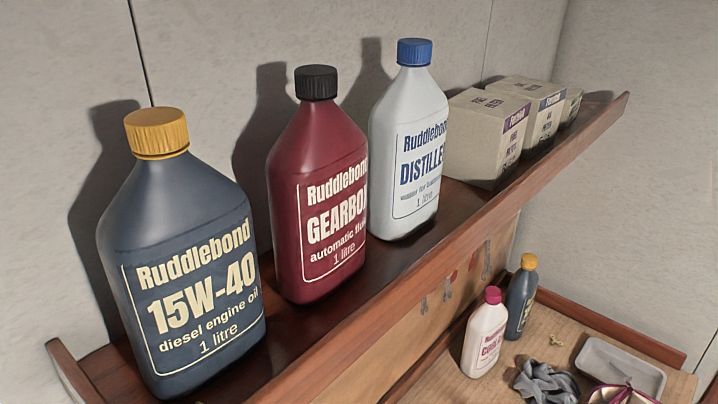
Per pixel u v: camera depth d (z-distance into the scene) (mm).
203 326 378
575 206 1242
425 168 569
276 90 507
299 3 490
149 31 384
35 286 386
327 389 807
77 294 416
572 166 1206
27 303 386
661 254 1142
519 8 889
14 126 335
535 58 1037
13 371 397
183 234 333
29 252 373
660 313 1200
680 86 985
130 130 306
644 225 1143
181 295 351
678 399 1100
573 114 942
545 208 1303
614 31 1027
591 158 1166
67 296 410
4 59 317
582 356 1180
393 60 647
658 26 971
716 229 1042
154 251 322
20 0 313
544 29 1018
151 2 377
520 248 1409
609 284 1263
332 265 487
